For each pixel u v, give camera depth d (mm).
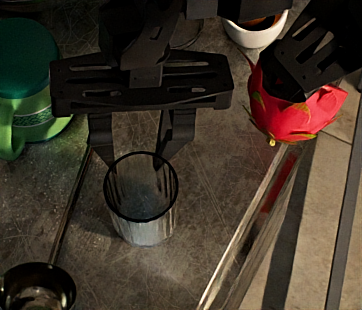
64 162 966
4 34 894
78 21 1022
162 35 734
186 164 963
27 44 890
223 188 953
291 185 1539
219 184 954
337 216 1879
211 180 956
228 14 733
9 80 877
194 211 945
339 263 1710
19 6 944
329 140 1935
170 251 931
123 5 769
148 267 926
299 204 1889
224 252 930
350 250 1854
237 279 975
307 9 758
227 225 939
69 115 800
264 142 970
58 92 784
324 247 1857
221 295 962
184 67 816
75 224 942
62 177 960
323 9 764
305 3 1025
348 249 1720
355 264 1844
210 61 824
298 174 1911
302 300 1821
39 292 919
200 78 835
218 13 734
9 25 897
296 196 1895
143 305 913
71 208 926
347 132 1941
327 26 759
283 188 1002
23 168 964
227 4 740
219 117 980
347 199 1752
